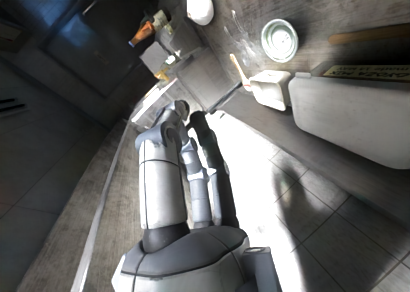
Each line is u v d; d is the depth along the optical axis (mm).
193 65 528
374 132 159
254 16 258
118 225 151
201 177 121
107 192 175
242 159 435
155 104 573
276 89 350
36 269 208
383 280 141
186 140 122
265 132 407
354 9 137
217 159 116
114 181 201
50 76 1475
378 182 186
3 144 770
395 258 145
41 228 670
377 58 152
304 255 207
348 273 164
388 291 133
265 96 429
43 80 1457
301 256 209
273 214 283
